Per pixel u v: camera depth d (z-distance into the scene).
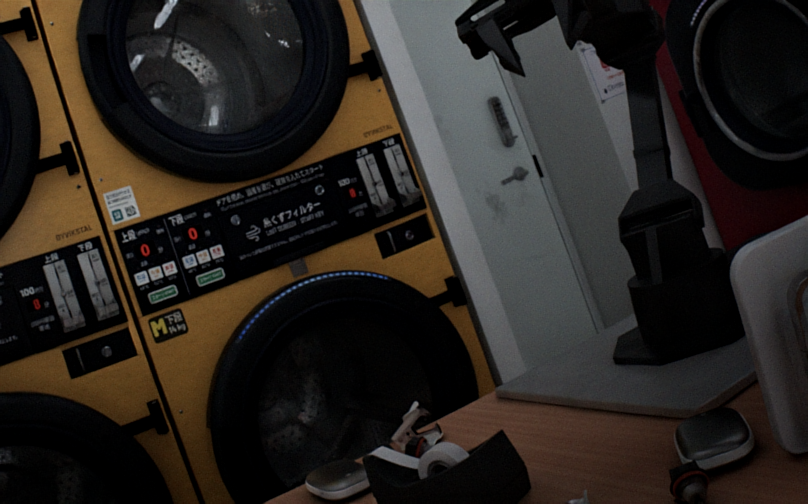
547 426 0.974
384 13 2.601
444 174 2.514
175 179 2.269
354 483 0.963
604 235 3.195
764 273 0.662
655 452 0.787
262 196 2.323
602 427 0.905
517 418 1.042
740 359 0.898
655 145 1.157
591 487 0.767
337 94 2.422
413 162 2.542
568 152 3.277
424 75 3.366
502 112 3.400
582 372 1.082
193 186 2.278
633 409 0.904
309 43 2.464
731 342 0.958
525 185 3.371
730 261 1.104
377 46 2.567
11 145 2.104
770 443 0.702
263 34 3.204
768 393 0.655
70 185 2.177
